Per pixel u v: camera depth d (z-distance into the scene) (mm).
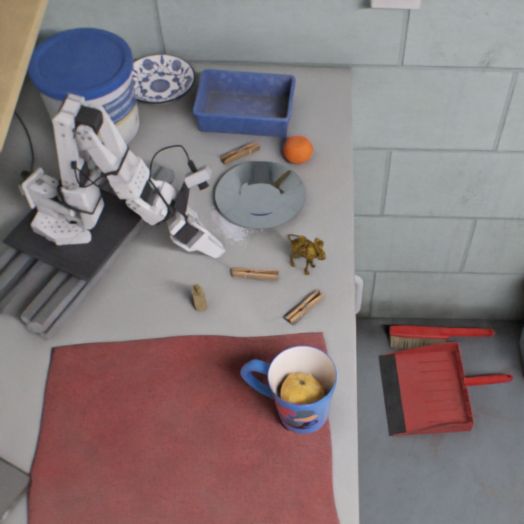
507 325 2313
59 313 1202
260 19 1477
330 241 1326
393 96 1629
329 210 1362
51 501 1068
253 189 1381
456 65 1563
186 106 1491
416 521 1988
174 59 1523
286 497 1080
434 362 2235
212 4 1451
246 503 1074
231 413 1147
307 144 1399
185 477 1092
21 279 1247
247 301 1256
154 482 1087
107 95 1316
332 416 1151
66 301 1207
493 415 2154
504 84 1602
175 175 1396
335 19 1477
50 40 1355
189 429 1131
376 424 2130
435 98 1633
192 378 1176
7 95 867
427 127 1699
